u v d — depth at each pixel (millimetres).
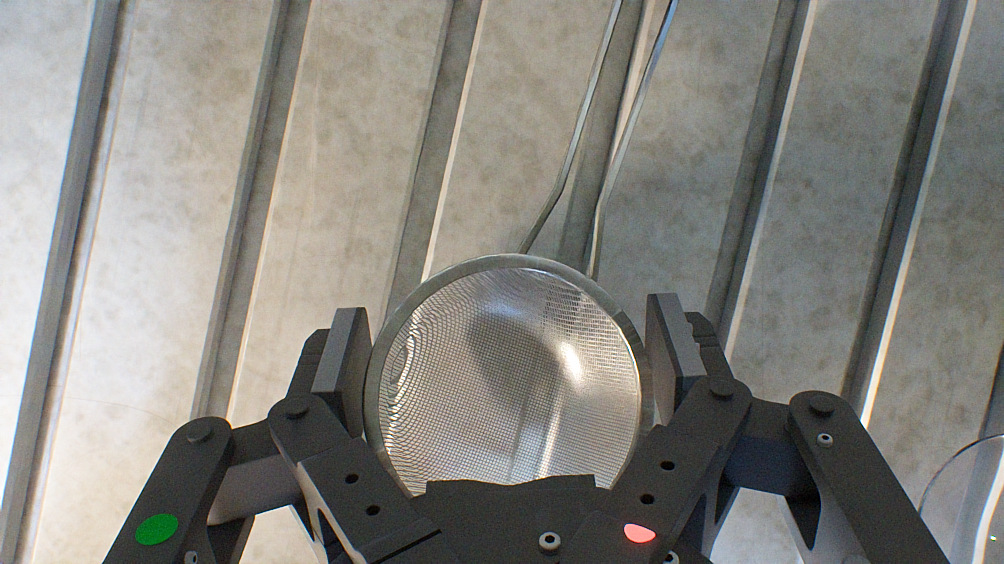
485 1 227
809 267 238
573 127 210
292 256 228
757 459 165
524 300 228
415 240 242
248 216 238
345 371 181
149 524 143
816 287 239
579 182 244
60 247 227
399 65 226
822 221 238
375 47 225
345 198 228
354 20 224
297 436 161
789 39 243
